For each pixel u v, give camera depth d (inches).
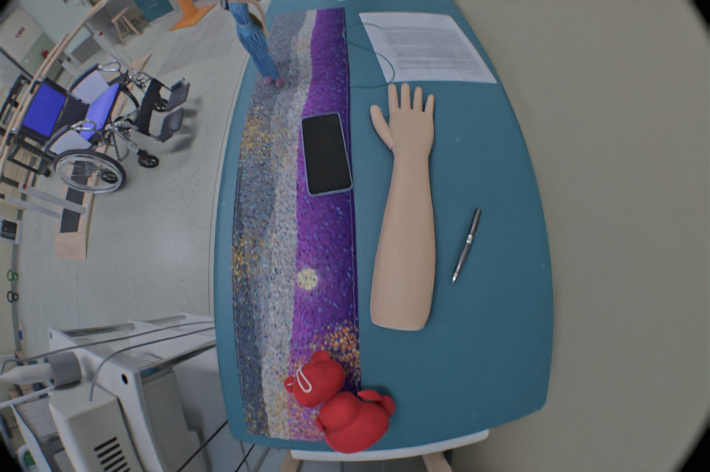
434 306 14.20
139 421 8.61
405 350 13.64
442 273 14.63
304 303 14.32
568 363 12.39
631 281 7.89
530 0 11.44
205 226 43.96
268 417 12.58
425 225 12.61
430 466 20.17
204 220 44.23
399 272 11.68
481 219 15.34
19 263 41.76
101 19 50.29
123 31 66.48
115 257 42.66
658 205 5.90
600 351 9.42
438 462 20.35
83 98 30.46
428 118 15.90
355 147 16.56
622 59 5.86
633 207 7.90
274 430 12.34
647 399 3.94
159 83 40.11
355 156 16.41
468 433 12.04
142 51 61.93
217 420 20.14
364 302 14.35
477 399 12.61
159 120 50.93
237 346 13.71
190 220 44.29
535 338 13.35
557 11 9.30
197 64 55.38
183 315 34.48
